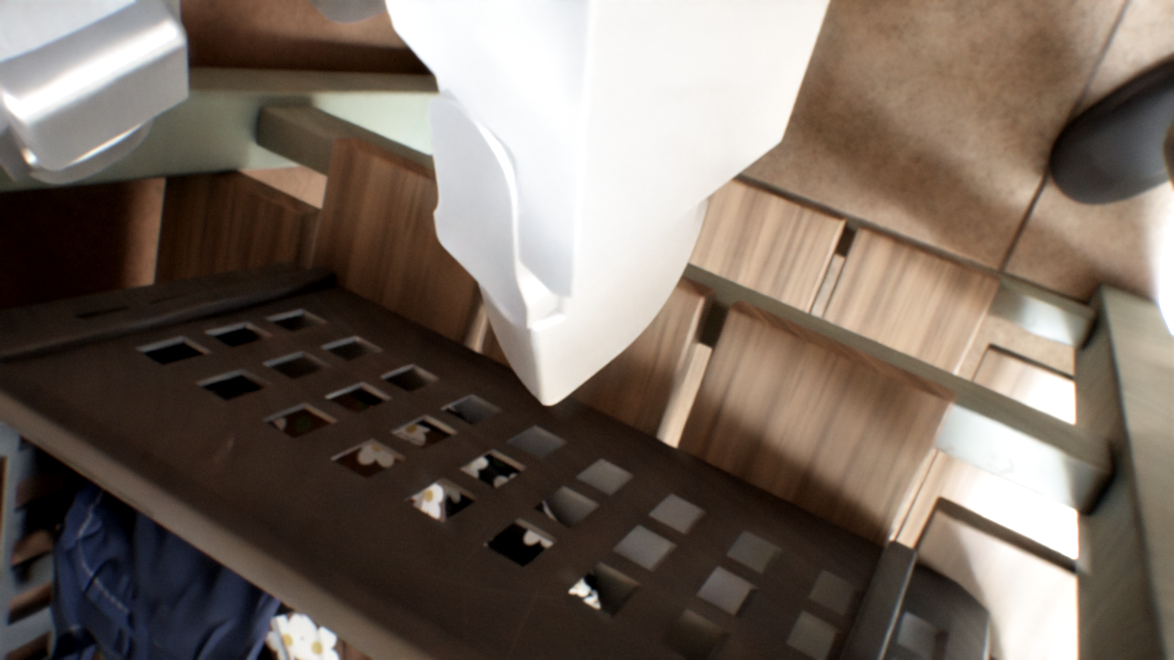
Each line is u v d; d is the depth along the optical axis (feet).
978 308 2.069
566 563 1.054
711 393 1.364
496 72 0.214
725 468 1.381
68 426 0.980
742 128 0.260
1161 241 2.272
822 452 1.311
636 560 1.473
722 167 0.270
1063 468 1.238
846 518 1.318
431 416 1.280
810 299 2.227
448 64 0.231
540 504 1.455
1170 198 2.244
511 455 1.244
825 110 2.542
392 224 1.543
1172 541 0.994
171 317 1.304
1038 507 2.107
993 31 2.328
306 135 1.657
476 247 0.294
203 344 1.285
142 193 1.831
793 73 0.258
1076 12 2.243
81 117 0.345
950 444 1.295
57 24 0.227
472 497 1.135
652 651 0.956
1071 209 2.340
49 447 0.986
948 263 2.075
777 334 1.301
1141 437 1.289
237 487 1.011
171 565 1.231
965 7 2.343
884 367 1.273
